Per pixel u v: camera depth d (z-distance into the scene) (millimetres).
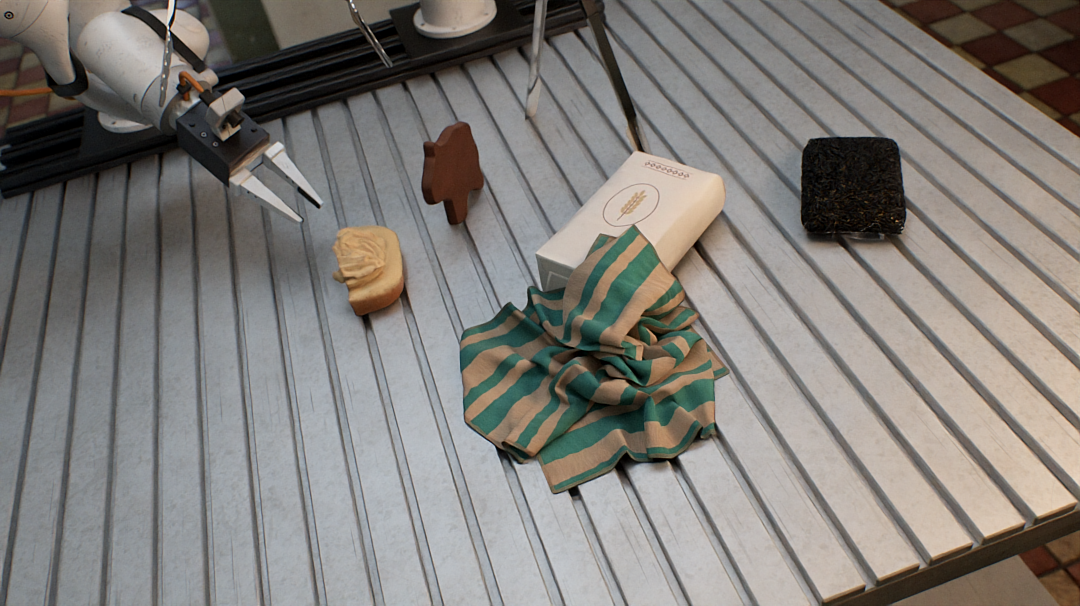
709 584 679
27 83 3622
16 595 767
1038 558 1588
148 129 1242
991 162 976
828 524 712
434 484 784
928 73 1114
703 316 878
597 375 827
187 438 867
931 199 948
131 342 981
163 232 1122
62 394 939
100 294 1051
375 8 2746
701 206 914
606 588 689
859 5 1258
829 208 915
